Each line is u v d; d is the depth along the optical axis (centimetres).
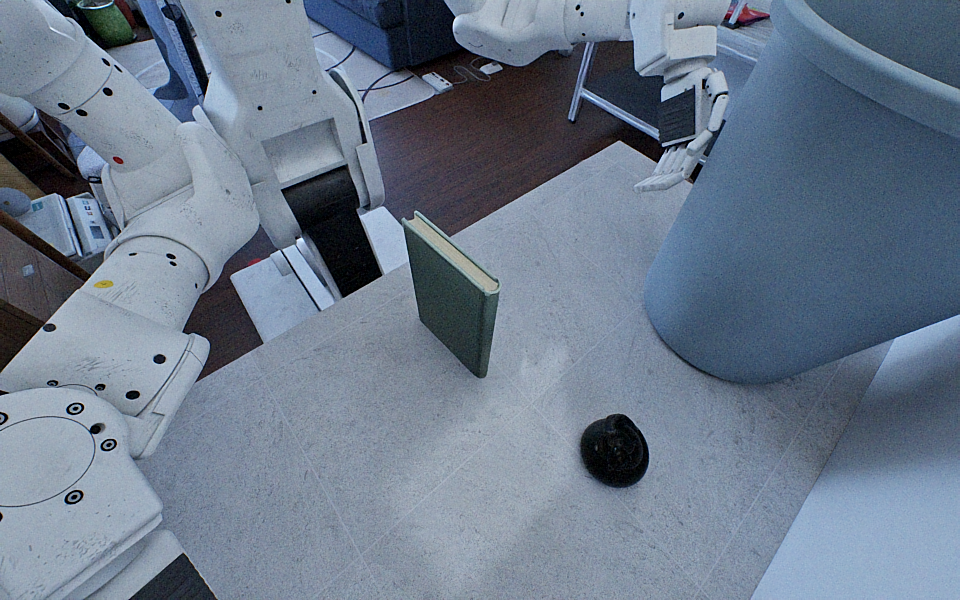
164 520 39.8
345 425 46.3
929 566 27.0
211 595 27.9
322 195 64.1
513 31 62.8
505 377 50.9
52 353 24.2
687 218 44.7
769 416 49.7
